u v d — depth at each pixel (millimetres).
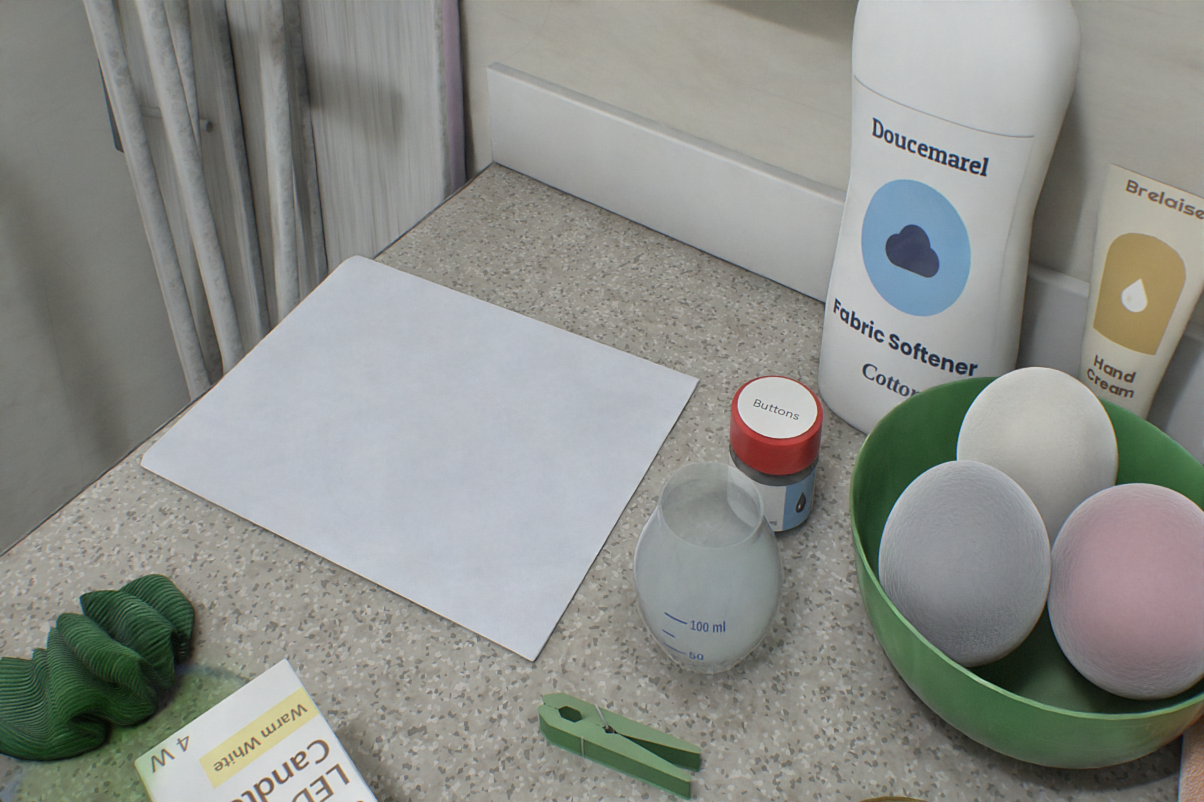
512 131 801
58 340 1061
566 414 636
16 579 560
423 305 708
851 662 519
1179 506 443
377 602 547
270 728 420
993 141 508
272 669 438
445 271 735
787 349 675
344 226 912
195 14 921
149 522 586
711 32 683
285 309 907
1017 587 443
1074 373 623
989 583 441
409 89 807
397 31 792
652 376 657
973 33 493
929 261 554
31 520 1091
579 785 478
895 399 598
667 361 669
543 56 771
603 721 486
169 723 502
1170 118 550
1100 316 554
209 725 421
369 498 593
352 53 828
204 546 574
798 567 559
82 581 559
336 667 521
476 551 567
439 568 559
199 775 407
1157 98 549
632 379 656
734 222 718
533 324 692
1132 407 558
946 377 575
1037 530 453
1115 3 542
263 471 608
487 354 674
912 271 561
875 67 529
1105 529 445
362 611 543
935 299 560
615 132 745
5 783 482
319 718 423
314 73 862
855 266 584
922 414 543
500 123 805
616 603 545
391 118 830
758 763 484
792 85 666
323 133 883
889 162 545
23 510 1080
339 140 874
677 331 689
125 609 513
